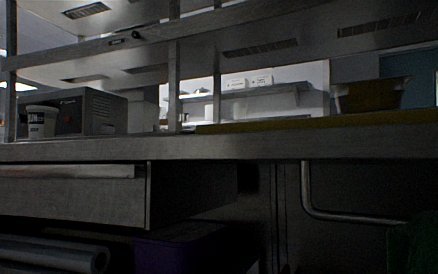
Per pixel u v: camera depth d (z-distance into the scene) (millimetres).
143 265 802
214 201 851
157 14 1504
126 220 589
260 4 869
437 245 376
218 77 1348
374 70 3259
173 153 516
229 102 3587
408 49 3155
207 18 942
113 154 576
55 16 1551
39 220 1318
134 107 1638
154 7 1440
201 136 494
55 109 947
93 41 1154
